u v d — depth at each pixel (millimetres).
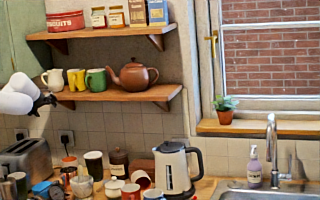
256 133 2042
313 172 2024
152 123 2221
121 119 2271
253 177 2004
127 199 1899
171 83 2144
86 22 2203
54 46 2162
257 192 1990
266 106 2171
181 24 2053
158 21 1955
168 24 1980
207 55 2155
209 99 2210
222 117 2094
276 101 2149
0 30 2003
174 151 1946
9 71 2045
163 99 1947
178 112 2161
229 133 2115
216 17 2136
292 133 1988
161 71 2144
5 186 1940
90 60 2251
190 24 2062
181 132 2183
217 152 2150
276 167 1974
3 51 2027
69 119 2372
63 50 2234
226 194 2024
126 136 2287
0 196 2079
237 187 2033
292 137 2023
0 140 2564
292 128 1994
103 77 2101
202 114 2242
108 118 2294
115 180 2039
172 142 2032
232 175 2156
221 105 2102
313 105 2096
